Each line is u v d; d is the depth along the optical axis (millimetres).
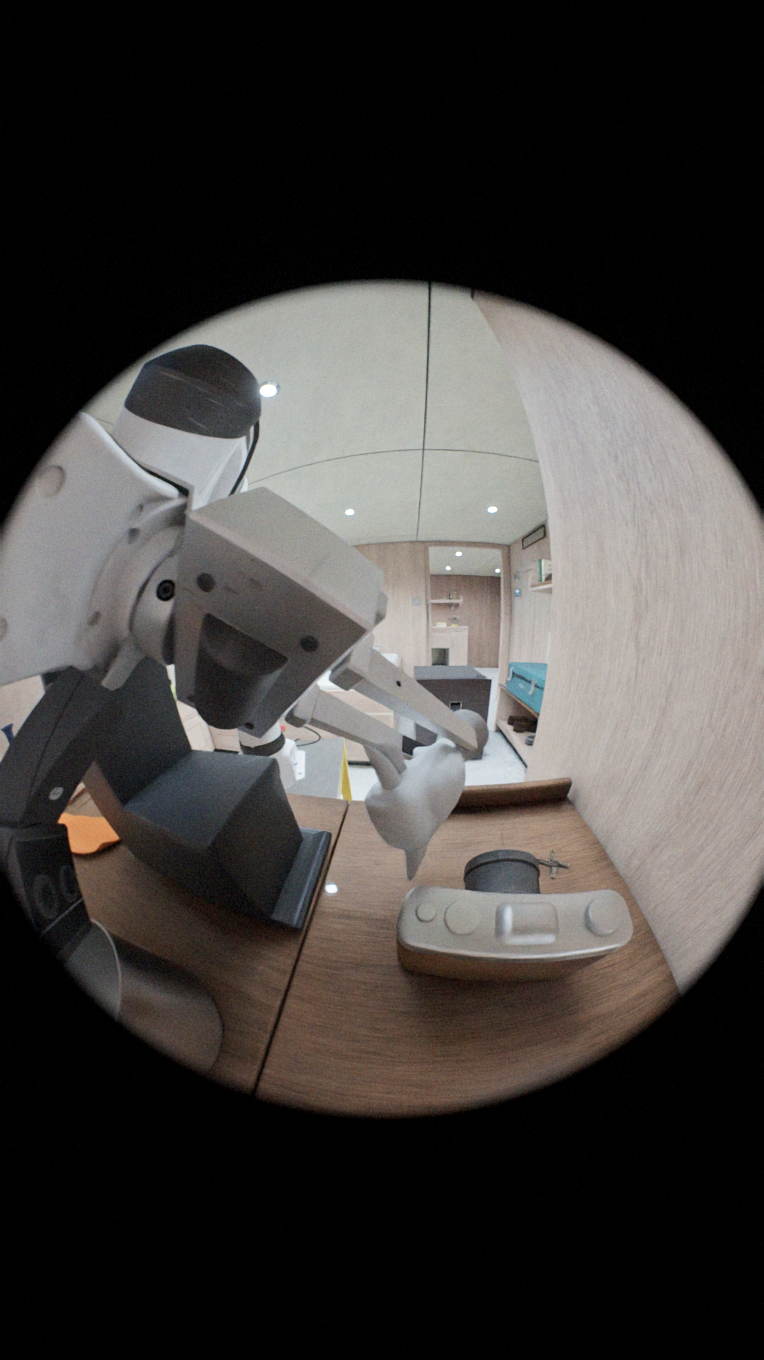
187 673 88
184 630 66
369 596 72
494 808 245
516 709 1888
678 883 57
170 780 128
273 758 163
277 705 104
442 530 1933
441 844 206
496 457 760
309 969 93
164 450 51
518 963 57
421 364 273
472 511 1464
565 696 266
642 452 55
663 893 66
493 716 2313
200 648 61
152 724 129
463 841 207
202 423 52
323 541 68
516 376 125
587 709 219
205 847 85
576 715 241
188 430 50
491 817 232
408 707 118
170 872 122
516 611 2264
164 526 50
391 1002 73
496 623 4322
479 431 591
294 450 704
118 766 95
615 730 171
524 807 237
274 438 587
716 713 61
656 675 119
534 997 57
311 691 137
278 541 53
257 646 70
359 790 1371
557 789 232
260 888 117
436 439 690
